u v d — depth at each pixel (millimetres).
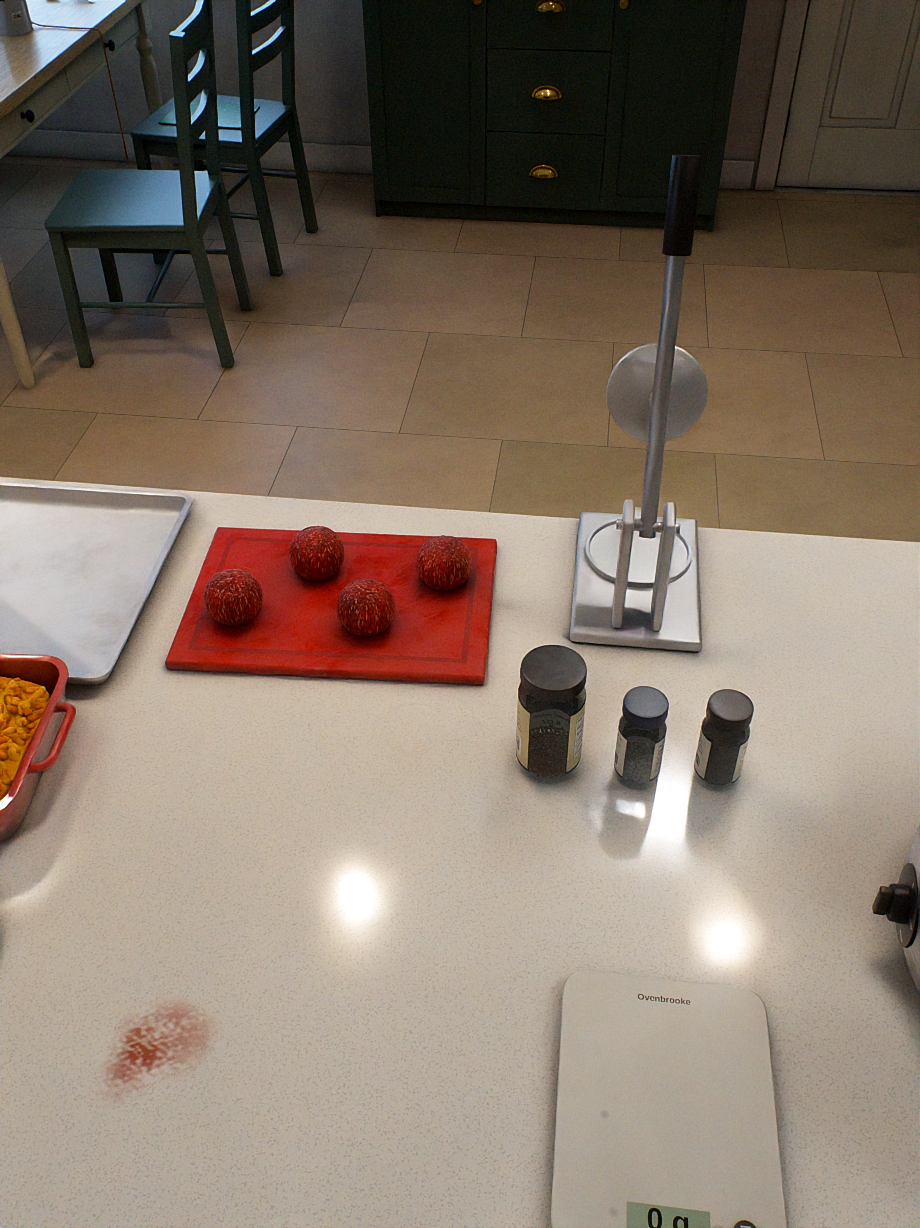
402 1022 973
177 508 1501
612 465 3175
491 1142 899
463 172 4254
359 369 3569
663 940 1030
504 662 1295
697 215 4277
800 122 4414
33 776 1140
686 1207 846
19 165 4800
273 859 1097
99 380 3524
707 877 1079
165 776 1174
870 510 3014
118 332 3748
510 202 4299
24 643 1319
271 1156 892
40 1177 883
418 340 3703
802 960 1015
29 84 3278
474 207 4361
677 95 3987
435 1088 930
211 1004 986
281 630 1316
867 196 4525
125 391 3476
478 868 1088
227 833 1120
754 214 4411
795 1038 961
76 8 3791
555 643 1318
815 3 4145
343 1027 970
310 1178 880
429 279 4025
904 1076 938
